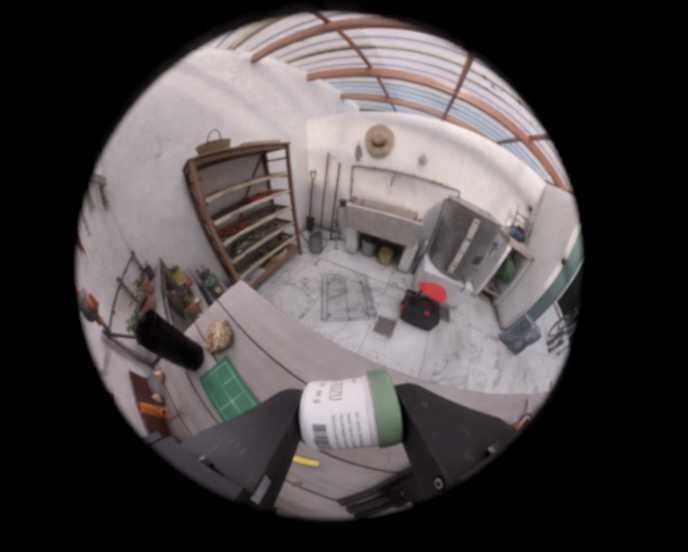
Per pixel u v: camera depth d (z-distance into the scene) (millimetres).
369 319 1271
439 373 781
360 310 1350
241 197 1300
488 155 581
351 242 1887
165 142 318
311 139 1615
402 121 943
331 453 124
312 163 1887
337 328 1214
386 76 575
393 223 1375
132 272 356
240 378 243
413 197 1487
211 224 807
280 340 339
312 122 1411
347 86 1229
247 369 267
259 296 447
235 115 697
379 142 1176
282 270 1783
